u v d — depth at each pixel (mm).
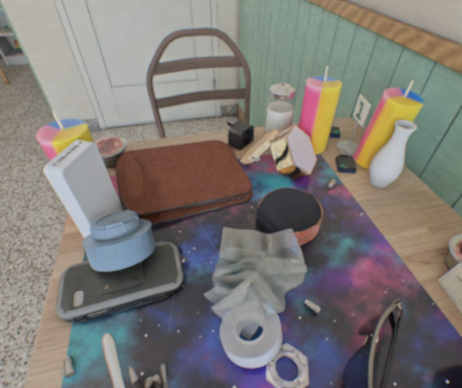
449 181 558
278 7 1203
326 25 881
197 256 438
